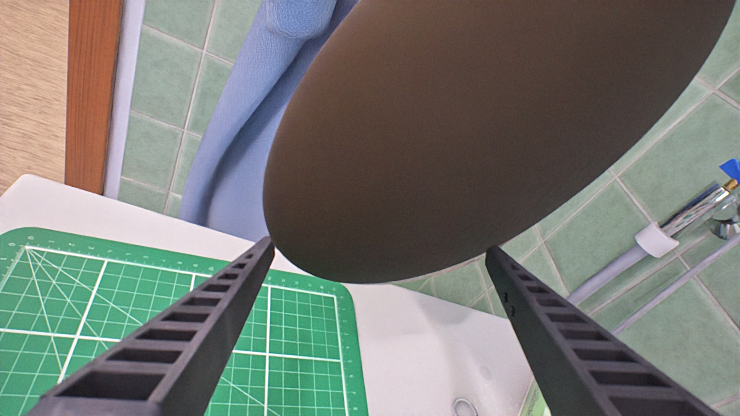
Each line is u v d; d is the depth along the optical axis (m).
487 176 0.102
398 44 0.087
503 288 0.144
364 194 0.104
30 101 1.404
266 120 0.615
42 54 1.591
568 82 0.088
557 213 0.682
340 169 0.101
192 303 0.120
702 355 0.432
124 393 0.090
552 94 0.089
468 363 0.324
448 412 0.284
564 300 0.124
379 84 0.090
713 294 0.441
